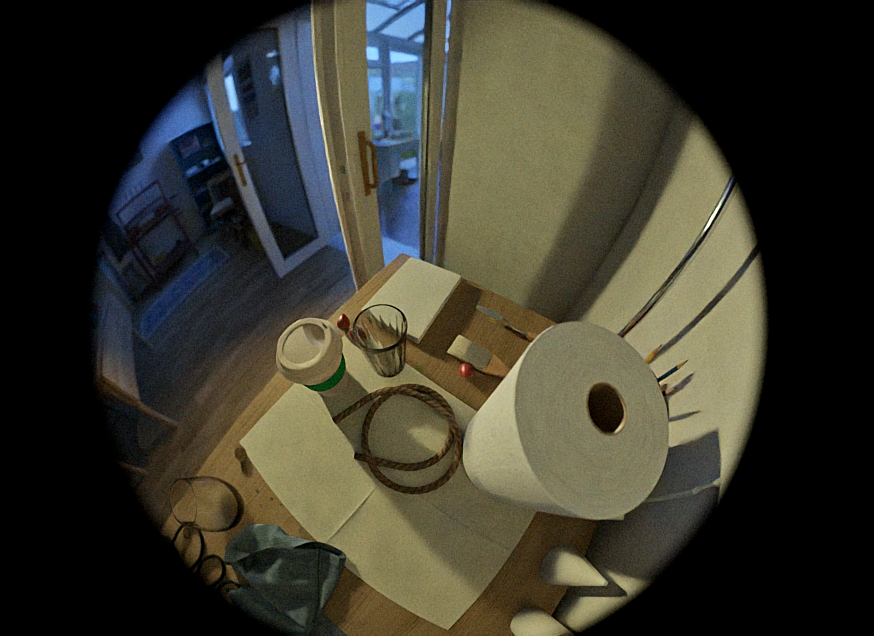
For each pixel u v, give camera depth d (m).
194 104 1.139
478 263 1.318
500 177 0.891
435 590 0.175
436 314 0.427
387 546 0.213
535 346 0.164
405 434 0.309
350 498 0.250
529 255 1.092
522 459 0.120
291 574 0.157
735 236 0.133
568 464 0.112
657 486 0.167
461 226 1.201
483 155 0.854
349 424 0.313
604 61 0.306
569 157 0.662
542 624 0.102
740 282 0.126
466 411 0.332
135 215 1.223
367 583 0.177
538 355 0.159
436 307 0.427
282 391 0.334
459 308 0.451
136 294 1.522
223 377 1.174
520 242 1.071
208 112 1.399
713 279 0.189
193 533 0.154
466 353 0.379
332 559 0.189
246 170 1.014
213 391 1.107
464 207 1.106
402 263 0.526
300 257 1.801
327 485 0.257
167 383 1.066
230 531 0.182
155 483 0.617
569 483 0.105
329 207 1.846
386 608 0.155
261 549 0.161
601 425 0.154
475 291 0.480
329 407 0.326
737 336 0.123
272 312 1.512
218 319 1.454
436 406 0.323
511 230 1.054
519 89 0.561
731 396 0.110
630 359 0.157
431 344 0.401
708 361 0.171
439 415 0.327
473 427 0.252
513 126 0.692
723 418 0.112
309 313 1.515
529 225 0.980
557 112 0.558
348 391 0.343
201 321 1.433
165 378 1.086
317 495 0.246
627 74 0.293
